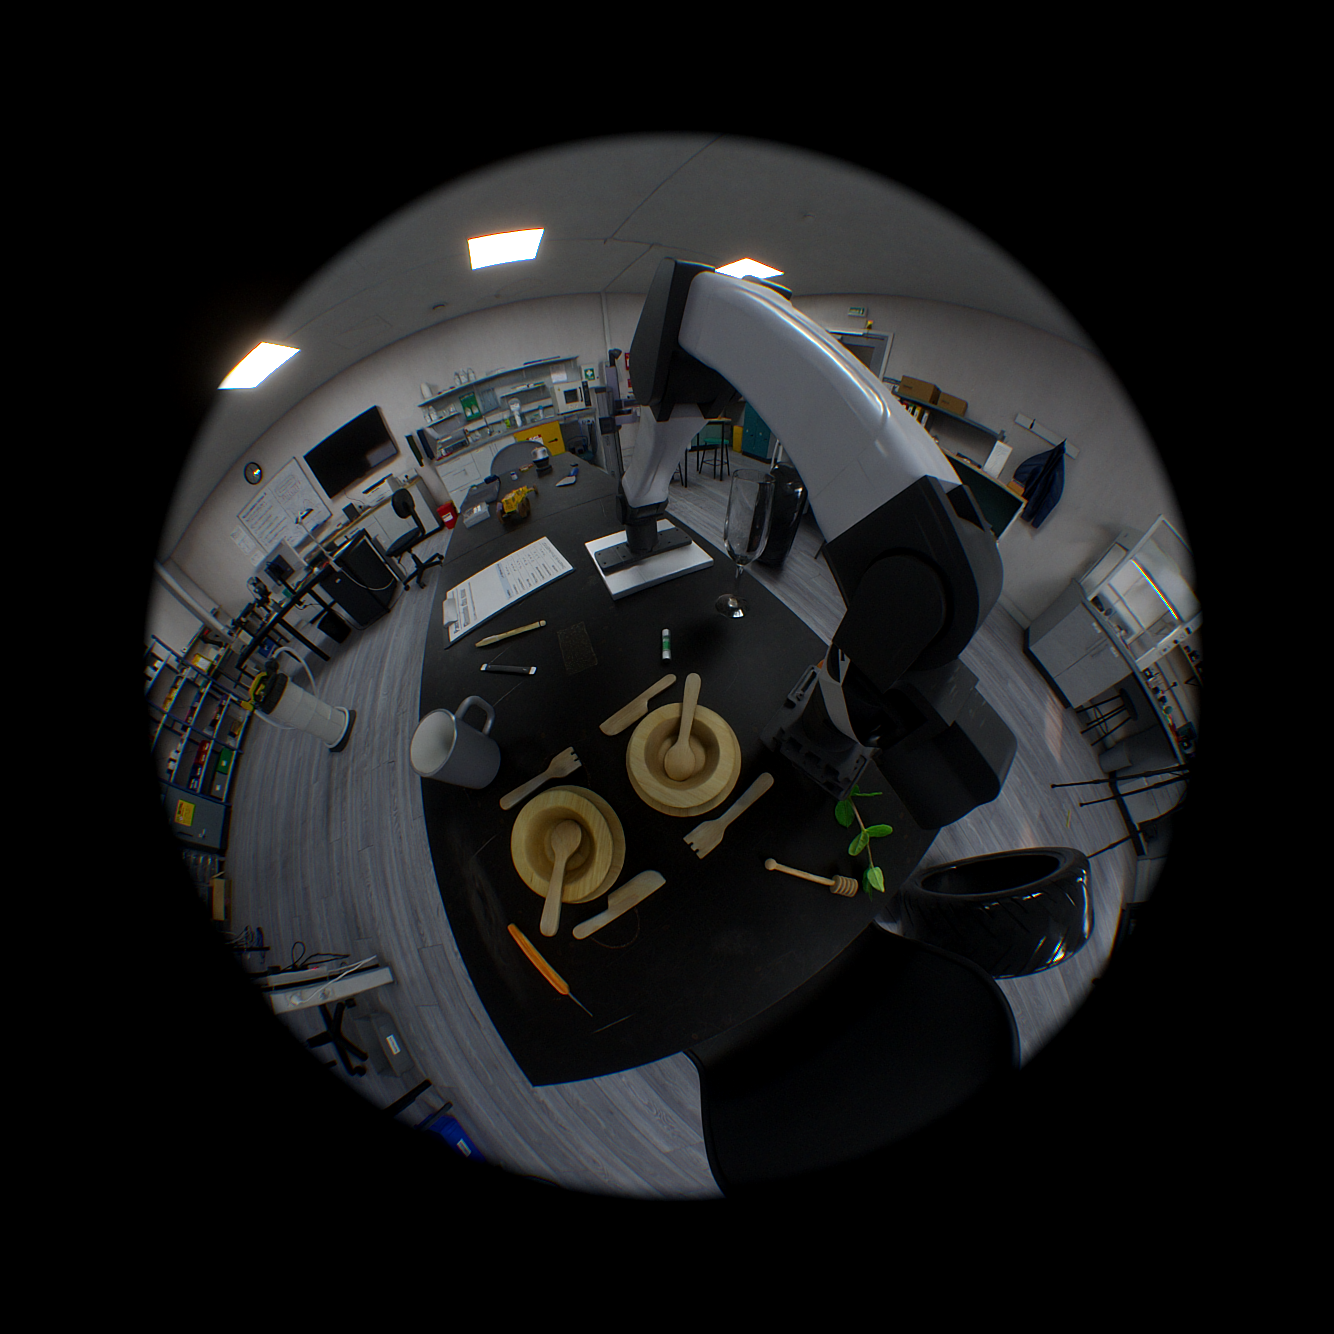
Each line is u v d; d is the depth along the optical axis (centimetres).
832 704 13.8
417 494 207.3
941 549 5.4
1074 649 71.0
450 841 22.5
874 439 5.8
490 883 20.4
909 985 14.6
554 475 95.3
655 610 42.4
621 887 21.1
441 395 150.2
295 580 138.1
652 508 39.1
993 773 5.8
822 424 7.4
